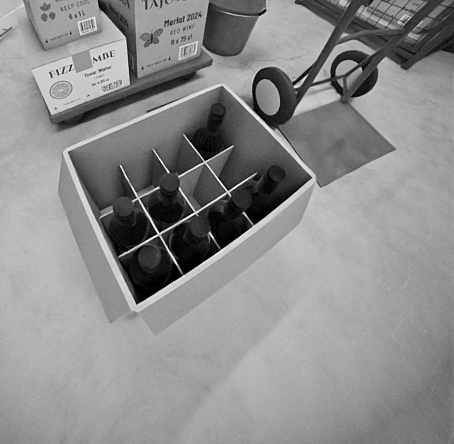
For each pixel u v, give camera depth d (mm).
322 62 611
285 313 484
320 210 640
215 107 475
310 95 948
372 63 758
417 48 1037
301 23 1352
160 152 570
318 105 913
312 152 761
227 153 565
